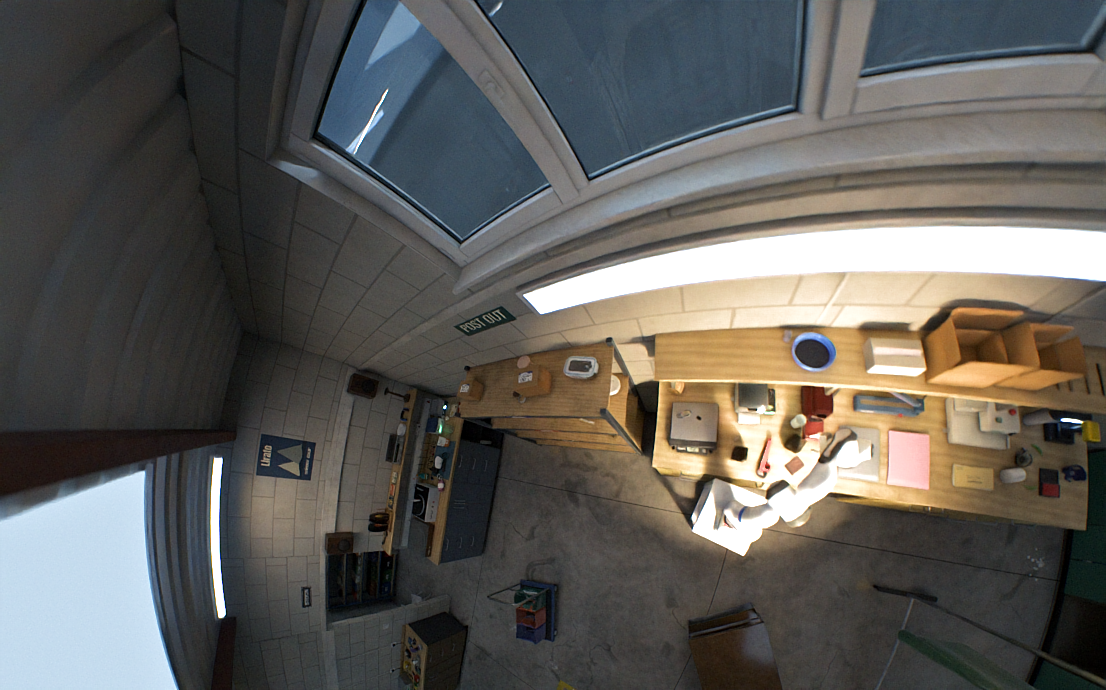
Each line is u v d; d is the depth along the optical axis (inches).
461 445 114.30
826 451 22.19
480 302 42.71
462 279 37.17
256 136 9.49
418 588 181.93
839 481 27.22
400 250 30.89
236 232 21.39
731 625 50.18
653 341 44.03
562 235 23.42
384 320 54.44
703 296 27.47
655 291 30.44
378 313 51.11
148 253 10.31
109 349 10.04
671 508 79.18
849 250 9.02
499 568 129.98
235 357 58.08
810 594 42.19
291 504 80.59
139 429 17.17
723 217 14.49
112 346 10.33
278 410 73.23
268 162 12.77
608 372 48.56
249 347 60.93
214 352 40.07
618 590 87.31
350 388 87.83
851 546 36.07
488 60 7.35
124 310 10.39
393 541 118.91
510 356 68.09
